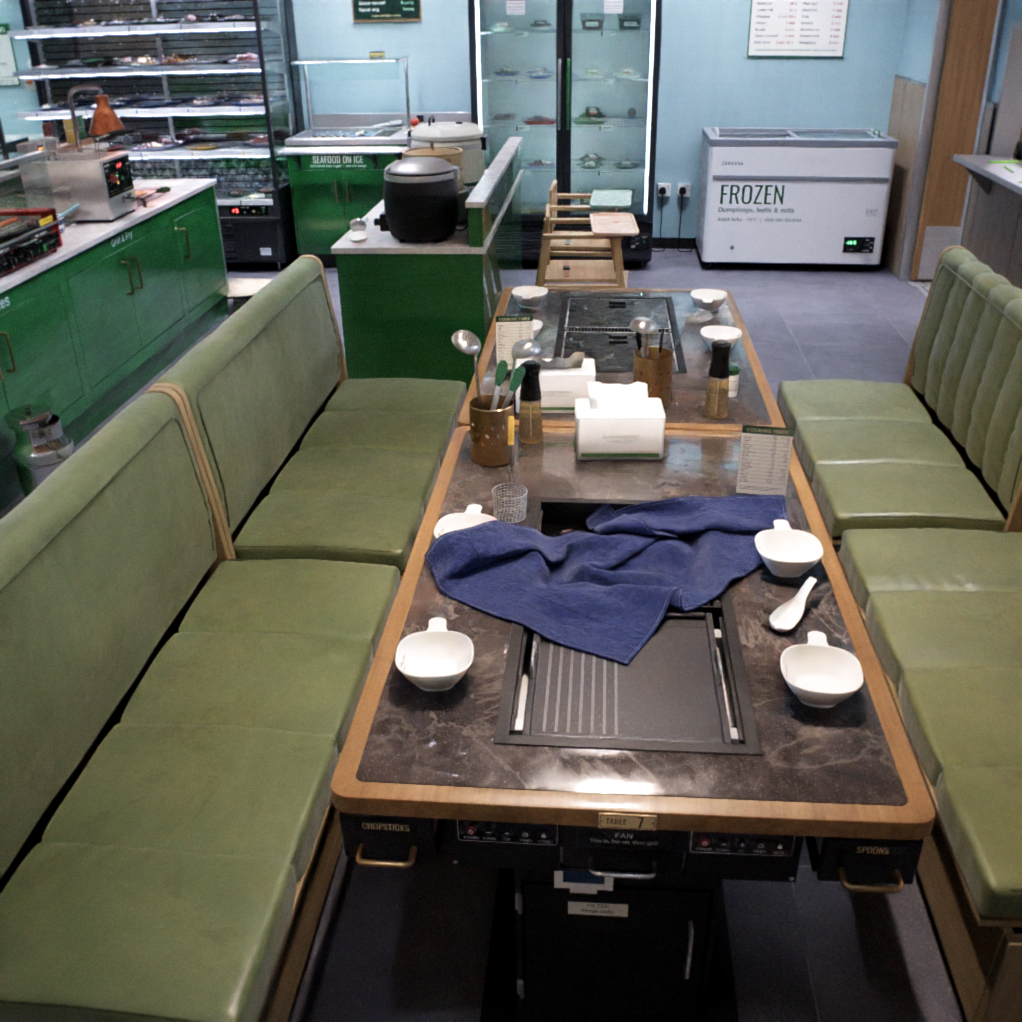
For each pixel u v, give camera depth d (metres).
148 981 1.415
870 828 1.261
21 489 3.651
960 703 1.953
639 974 1.722
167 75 6.799
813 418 3.283
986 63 5.726
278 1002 1.692
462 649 1.546
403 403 3.414
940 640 2.142
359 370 4.056
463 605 1.715
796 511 2.003
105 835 1.681
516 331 2.681
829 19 6.421
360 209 6.605
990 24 5.627
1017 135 4.869
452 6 6.589
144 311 4.565
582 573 1.831
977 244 5.052
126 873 1.596
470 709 1.467
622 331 3.097
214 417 2.504
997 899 1.559
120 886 1.570
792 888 2.088
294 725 1.935
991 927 1.638
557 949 1.708
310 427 3.551
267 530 2.623
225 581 2.404
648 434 2.195
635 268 6.718
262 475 2.821
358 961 1.944
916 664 2.087
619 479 2.144
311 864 1.883
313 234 6.709
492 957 1.939
